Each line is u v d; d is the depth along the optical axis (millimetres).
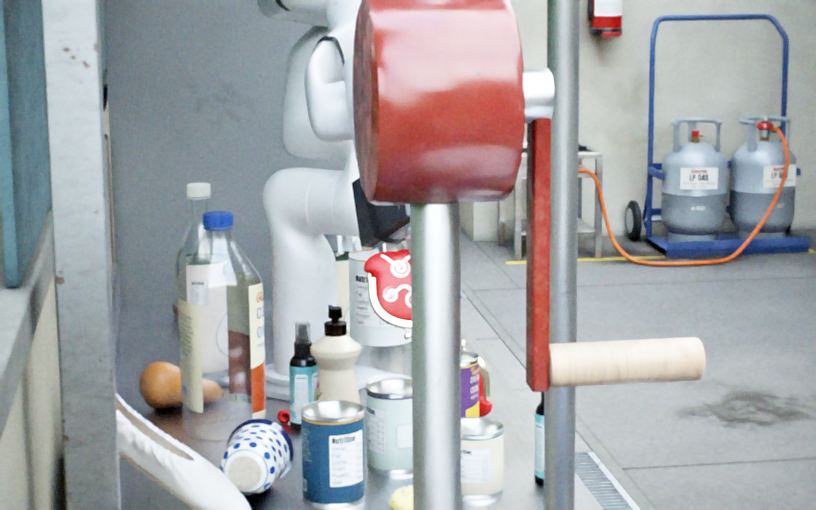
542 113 1034
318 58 2147
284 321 2451
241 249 3177
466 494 1990
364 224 2013
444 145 979
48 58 1520
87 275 1562
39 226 1847
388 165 982
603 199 7685
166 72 3093
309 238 2445
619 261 7685
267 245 3182
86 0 1515
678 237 7845
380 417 2077
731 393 5525
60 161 1539
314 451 1958
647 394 5522
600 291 7065
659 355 1076
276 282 2451
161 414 2353
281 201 2415
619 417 5269
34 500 1662
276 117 3139
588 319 6570
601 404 5412
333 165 3171
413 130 972
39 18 1956
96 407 1587
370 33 982
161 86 3097
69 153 1539
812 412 5304
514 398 2417
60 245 1553
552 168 1388
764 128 7835
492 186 1008
